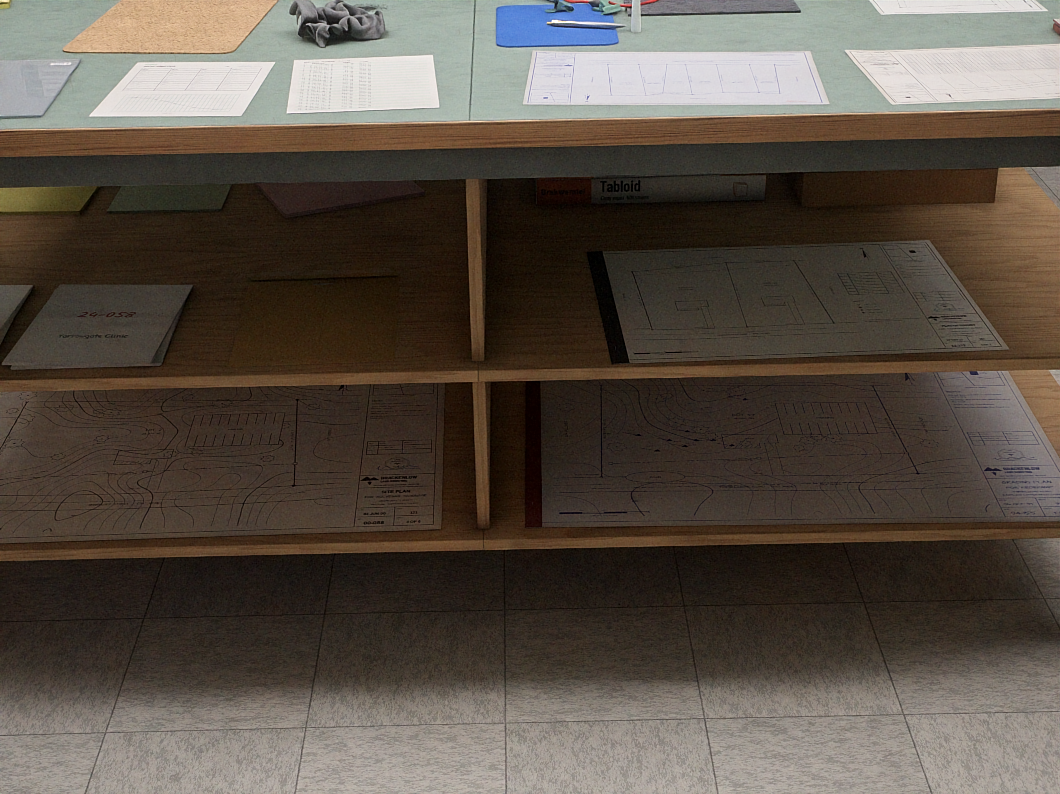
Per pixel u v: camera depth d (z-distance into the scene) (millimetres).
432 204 3142
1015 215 3040
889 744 2472
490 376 2499
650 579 2880
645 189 3117
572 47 2619
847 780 2401
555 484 2781
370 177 2362
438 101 2365
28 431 2981
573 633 2739
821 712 2543
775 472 2806
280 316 2674
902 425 2950
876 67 2484
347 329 2625
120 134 2285
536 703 2573
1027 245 2907
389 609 2810
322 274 2833
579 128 2291
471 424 2982
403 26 2753
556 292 2755
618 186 3114
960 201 3097
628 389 3095
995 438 2902
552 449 2891
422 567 2926
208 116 2319
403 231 3018
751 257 2877
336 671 2656
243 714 2561
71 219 3099
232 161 2348
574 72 2490
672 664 2658
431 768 2439
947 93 2360
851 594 2829
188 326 2655
